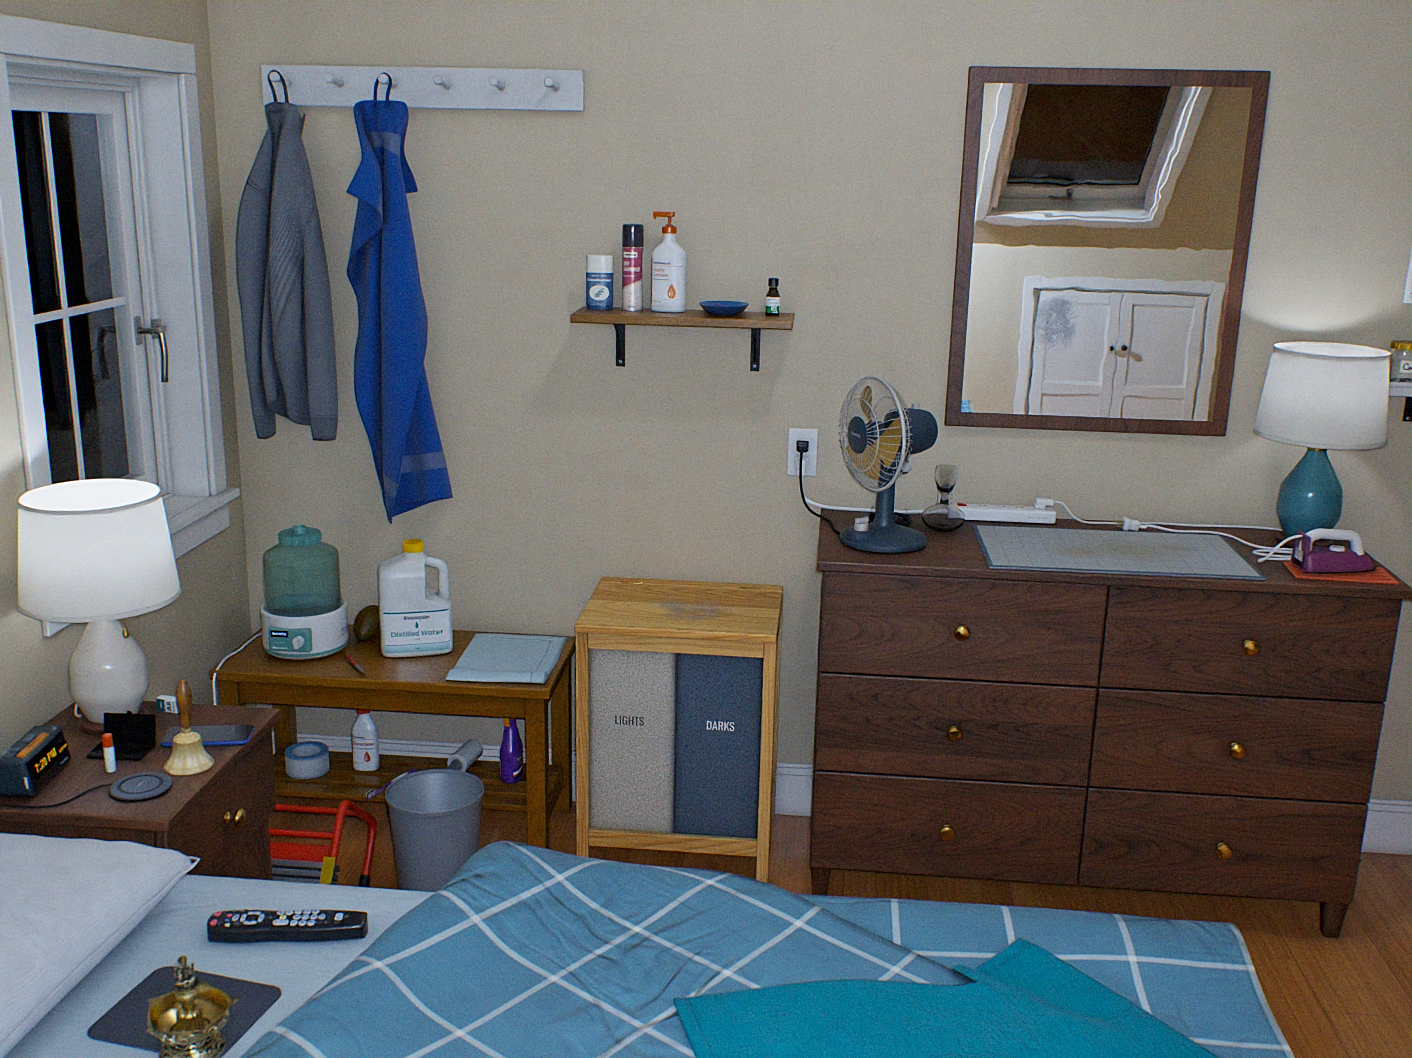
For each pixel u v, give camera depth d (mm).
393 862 3270
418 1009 1717
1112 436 3219
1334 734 2884
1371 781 2903
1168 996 1825
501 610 3485
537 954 1850
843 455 3036
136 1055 1702
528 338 3293
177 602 3150
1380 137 2993
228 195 3273
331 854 2925
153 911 2017
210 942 1943
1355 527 3220
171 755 2370
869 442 2895
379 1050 1622
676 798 3198
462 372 3331
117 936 1865
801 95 3086
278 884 2088
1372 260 3061
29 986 1689
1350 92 2975
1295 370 2922
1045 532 3113
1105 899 3174
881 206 3133
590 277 3164
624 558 3416
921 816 3025
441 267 3268
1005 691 2930
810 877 3243
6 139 2404
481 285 3271
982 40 3019
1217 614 2841
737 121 3115
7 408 2466
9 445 2477
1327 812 2931
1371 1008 2788
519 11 3098
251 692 3218
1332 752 2895
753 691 3099
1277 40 2962
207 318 3204
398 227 3113
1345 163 3013
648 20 3076
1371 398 2888
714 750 3147
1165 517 3258
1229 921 3094
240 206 3137
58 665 2670
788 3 3038
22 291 2472
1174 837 2980
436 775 3153
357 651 3325
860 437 2918
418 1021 1694
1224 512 3241
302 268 3176
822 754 3009
